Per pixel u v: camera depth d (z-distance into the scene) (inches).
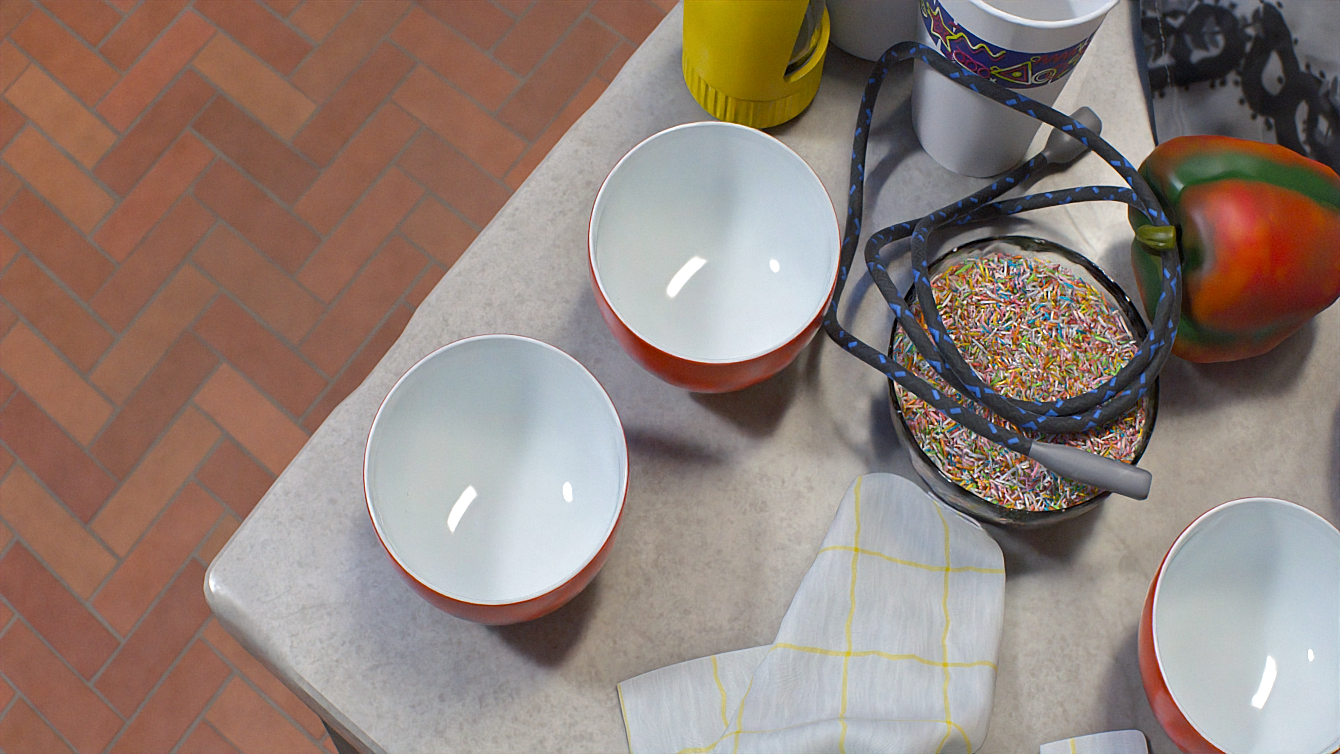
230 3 71.05
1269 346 25.31
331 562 24.66
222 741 59.20
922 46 25.13
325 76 69.75
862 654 23.96
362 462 25.26
